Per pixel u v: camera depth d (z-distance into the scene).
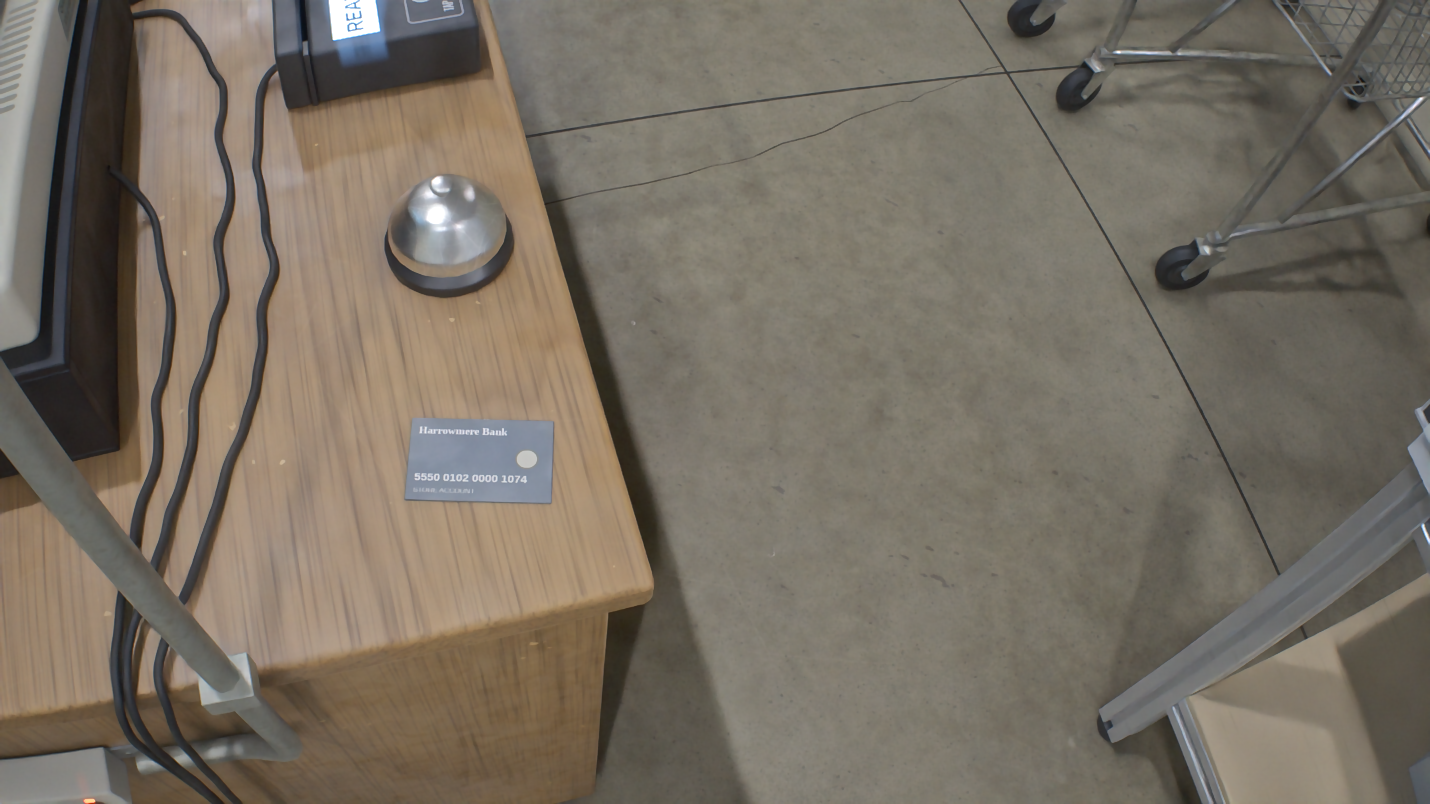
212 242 0.722
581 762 1.064
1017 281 1.751
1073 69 2.038
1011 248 1.785
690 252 1.712
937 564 1.490
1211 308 1.772
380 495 0.643
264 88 0.790
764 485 1.525
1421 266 1.911
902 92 1.943
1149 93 2.034
